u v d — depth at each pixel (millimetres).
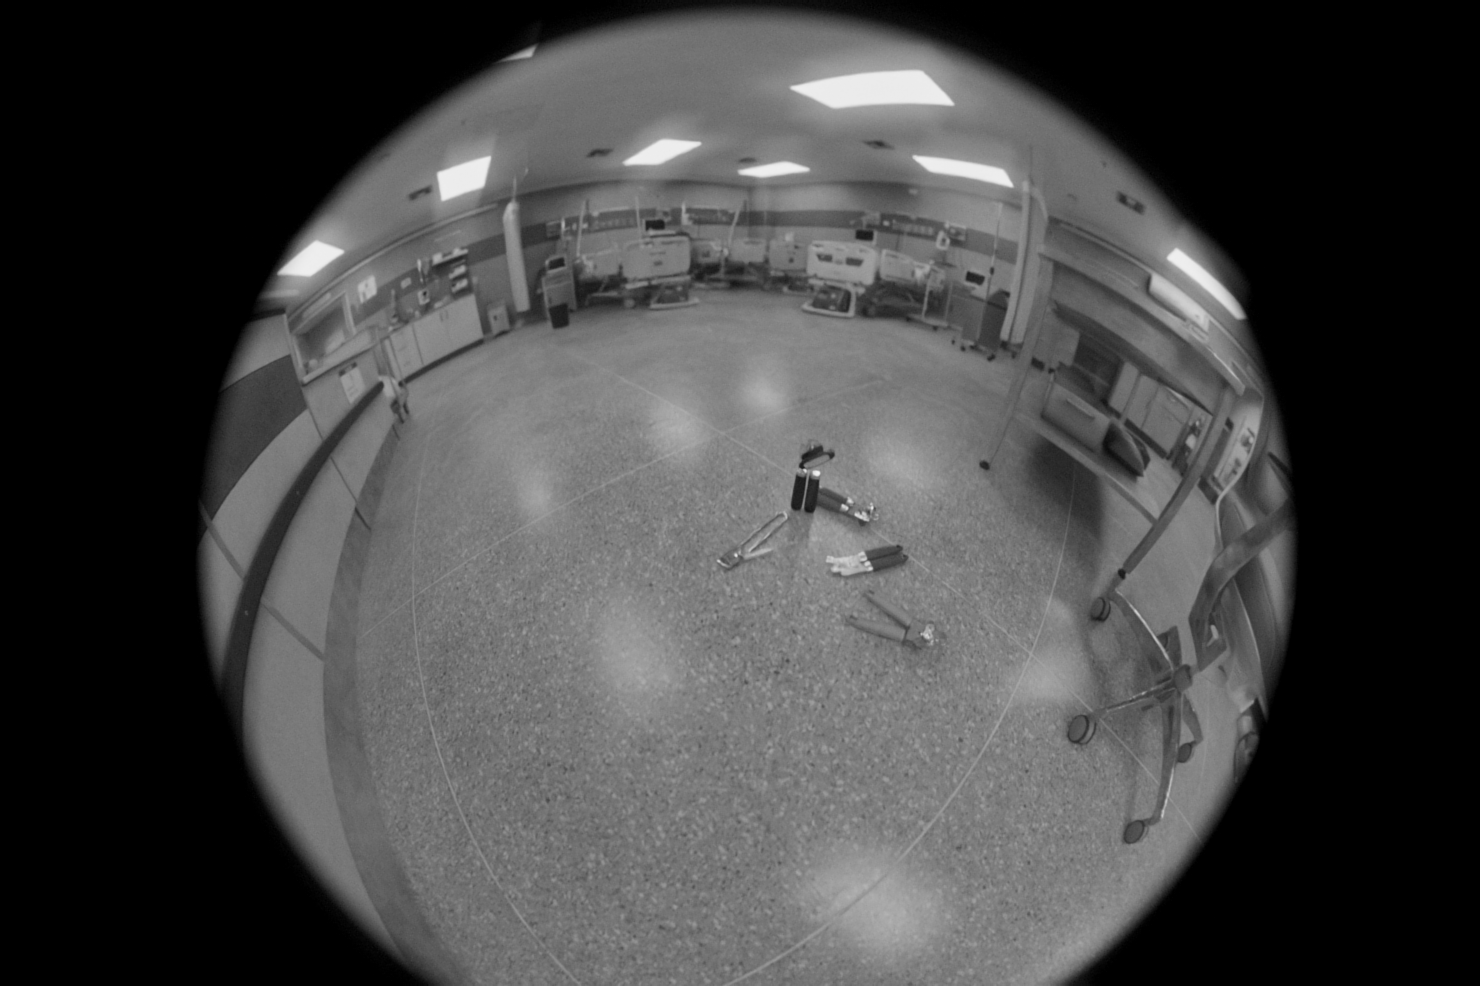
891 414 1311
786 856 368
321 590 398
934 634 599
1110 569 742
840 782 453
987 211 2274
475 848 292
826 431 1169
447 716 462
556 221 3119
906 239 3574
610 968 184
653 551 781
